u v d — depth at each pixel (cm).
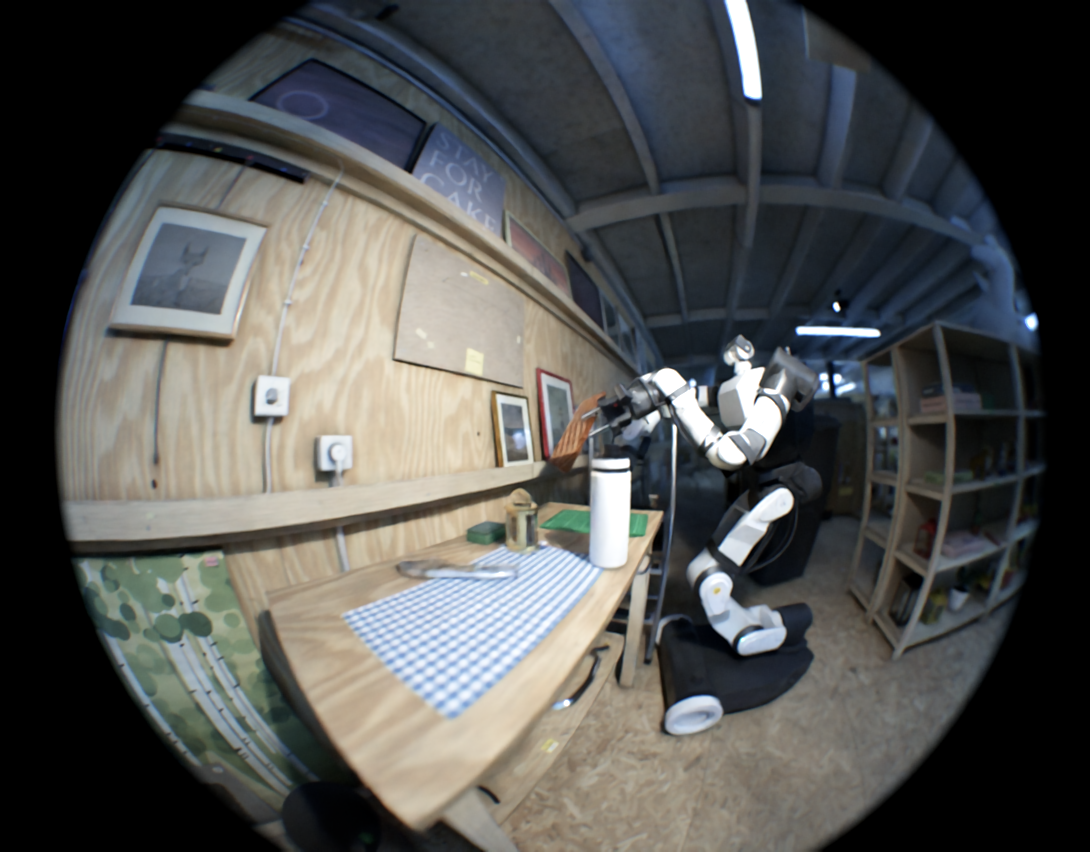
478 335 86.2
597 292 197.0
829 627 74.9
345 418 50.6
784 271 181.2
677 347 463.4
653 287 265.6
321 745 22.3
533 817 24.9
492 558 55.1
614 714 68.4
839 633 66.7
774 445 66.8
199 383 21.3
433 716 15.2
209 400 23.5
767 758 27.1
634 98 63.5
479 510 88.1
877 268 111.2
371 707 14.1
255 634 23.9
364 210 46.3
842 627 69.2
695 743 46.1
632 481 277.7
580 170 120.1
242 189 16.7
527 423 110.0
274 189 23.7
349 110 26.6
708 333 381.4
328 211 38.0
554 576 47.4
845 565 122.1
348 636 23.5
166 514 11.8
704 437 63.1
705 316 296.5
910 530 54.5
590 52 34.2
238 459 29.1
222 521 21.3
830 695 37.2
